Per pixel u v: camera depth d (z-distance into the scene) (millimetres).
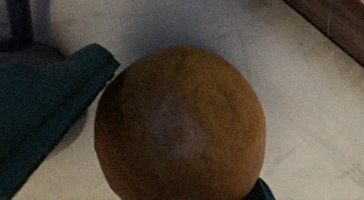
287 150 123
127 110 64
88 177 147
